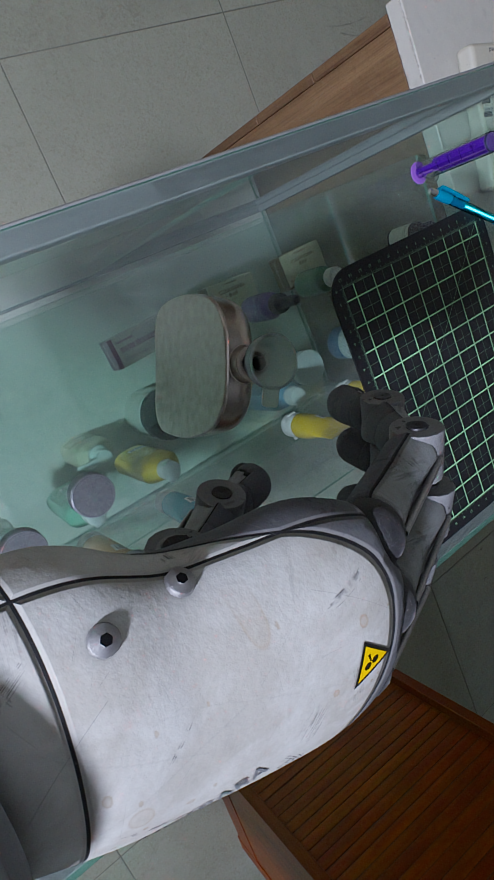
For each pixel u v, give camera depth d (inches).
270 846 53.86
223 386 14.23
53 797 3.90
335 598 4.94
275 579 4.72
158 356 17.77
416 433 7.02
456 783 49.32
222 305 14.52
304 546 4.93
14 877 3.49
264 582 4.67
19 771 3.75
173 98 58.47
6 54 50.88
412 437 6.95
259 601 4.61
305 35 65.64
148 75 57.11
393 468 6.37
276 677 4.74
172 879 63.07
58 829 4.03
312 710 5.17
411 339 23.10
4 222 51.50
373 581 5.20
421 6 34.38
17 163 51.77
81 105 54.17
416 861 44.49
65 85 53.39
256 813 52.23
